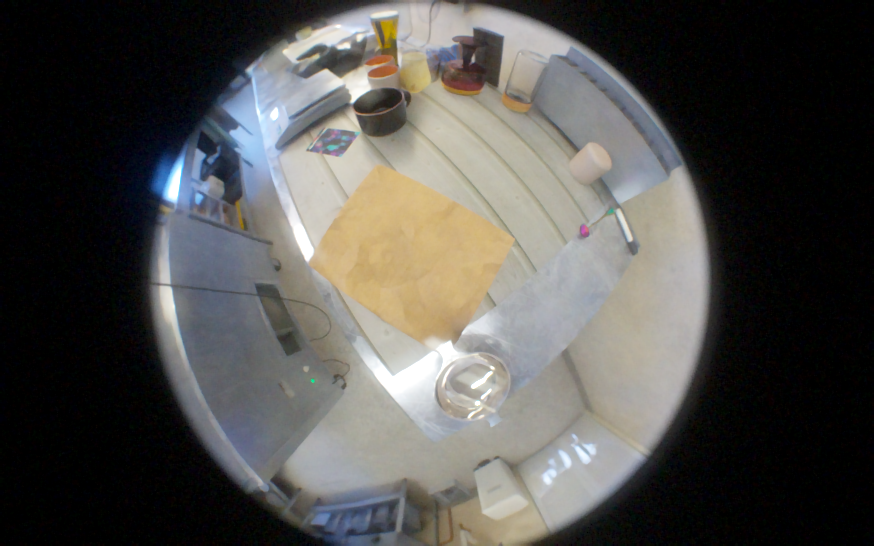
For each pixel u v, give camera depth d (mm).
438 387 255
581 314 291
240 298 607
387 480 1050
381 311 285
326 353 1145
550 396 1134
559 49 165
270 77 361
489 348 285
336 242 294
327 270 289
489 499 713
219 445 207
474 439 1102
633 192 238
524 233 300
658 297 312
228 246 639
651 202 236
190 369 245
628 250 305
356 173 306
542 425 1110
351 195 300
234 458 221
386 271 291
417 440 1099
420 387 279
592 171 264
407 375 280
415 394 277
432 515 824
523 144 318
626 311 467
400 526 579
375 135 304
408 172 307
